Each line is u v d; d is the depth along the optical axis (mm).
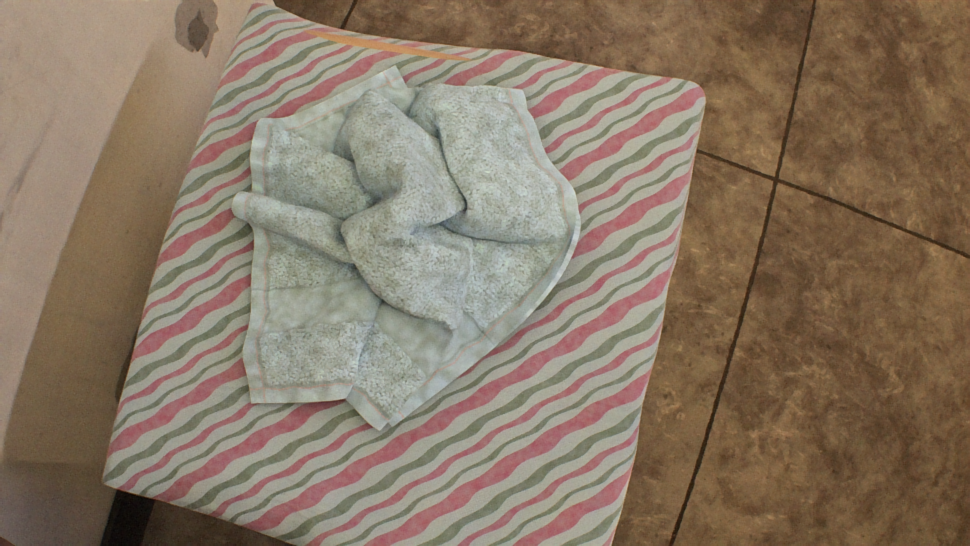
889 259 999
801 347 975
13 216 542
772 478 940
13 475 625
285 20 573
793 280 994
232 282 528
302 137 546
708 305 988
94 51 578
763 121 1042
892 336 976
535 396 510
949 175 1024
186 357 517
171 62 703
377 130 489
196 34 726
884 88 1054
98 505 810
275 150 515
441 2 1085
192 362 516
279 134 516
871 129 1040
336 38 568
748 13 1079
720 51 1066
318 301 513
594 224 534
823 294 989
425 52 565
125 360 796
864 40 1071
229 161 547
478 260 525
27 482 652
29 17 483
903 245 1003
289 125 546
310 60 562
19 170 533
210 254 533
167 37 679
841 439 948
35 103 526
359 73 560
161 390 512
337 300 507
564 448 503
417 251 473
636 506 936
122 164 680
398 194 466
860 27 1076
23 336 598
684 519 931
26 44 491
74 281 657
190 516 936
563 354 516
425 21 1079
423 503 495
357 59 562
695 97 555
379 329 509
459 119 500
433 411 509
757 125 1041
